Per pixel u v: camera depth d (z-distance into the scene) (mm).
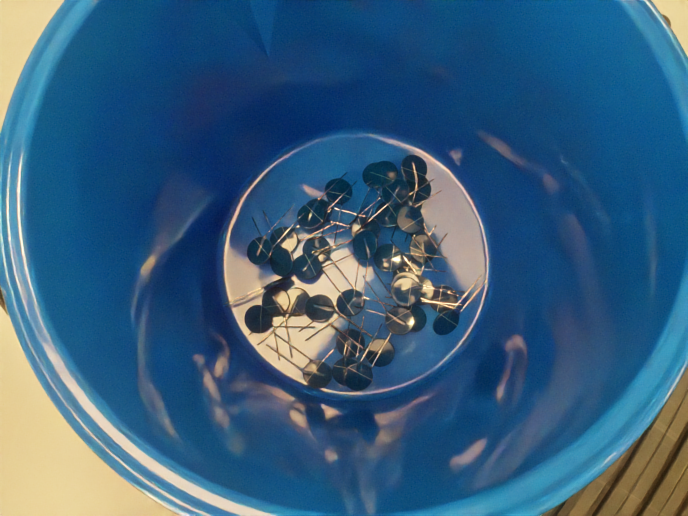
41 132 177
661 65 180
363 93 383
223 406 246
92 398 154
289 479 181
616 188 233
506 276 389
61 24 176
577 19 214
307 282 420
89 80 202
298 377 407
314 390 405
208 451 179
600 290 231
